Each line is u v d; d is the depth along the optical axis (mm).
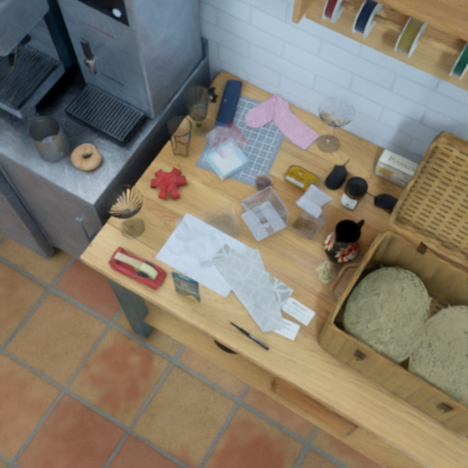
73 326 2683
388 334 1703
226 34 2017
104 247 1903
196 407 2556
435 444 1692
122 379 2597
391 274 1811
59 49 1948
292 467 2472
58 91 2079
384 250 1810
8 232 2693
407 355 1711
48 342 2655
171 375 2605
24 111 1946
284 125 2070
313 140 2060
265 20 1867
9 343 2654
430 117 1831
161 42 1823
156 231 1927
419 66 1666
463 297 1768
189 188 1988
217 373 2611
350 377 1757
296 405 2359
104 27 1739
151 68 1845
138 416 2541
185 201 1969
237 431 2521
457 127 1808
